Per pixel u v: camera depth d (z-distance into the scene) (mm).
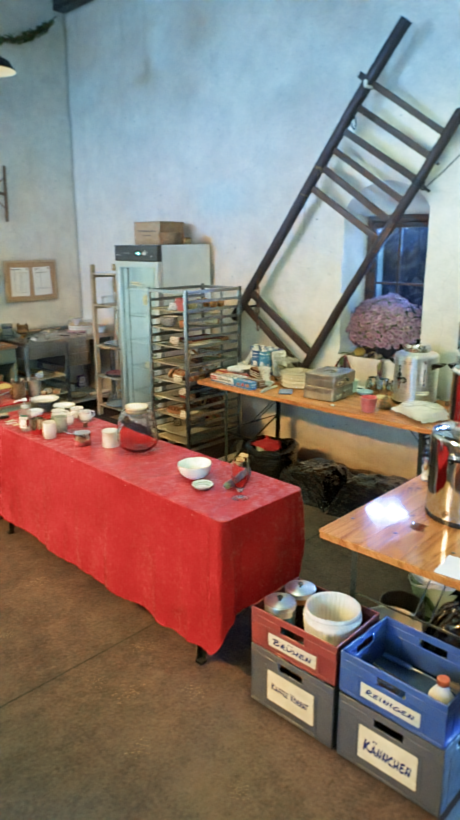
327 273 4937
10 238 6622
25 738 2430
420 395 4126
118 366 6984
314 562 3739
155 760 2324
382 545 2348
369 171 4373
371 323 4671
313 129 4790
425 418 3773
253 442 5065
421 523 2527
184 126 5714
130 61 6052
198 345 5004
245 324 5636
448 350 4368
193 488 2872
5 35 6207
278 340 5254
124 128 6282
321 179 4814
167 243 5443
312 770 2276
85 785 2219
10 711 2570
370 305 4769
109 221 6724
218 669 2814
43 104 6647
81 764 2308
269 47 4931
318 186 4845
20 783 2229
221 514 2599
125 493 2985
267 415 5662
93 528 3247
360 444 5021
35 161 6679
